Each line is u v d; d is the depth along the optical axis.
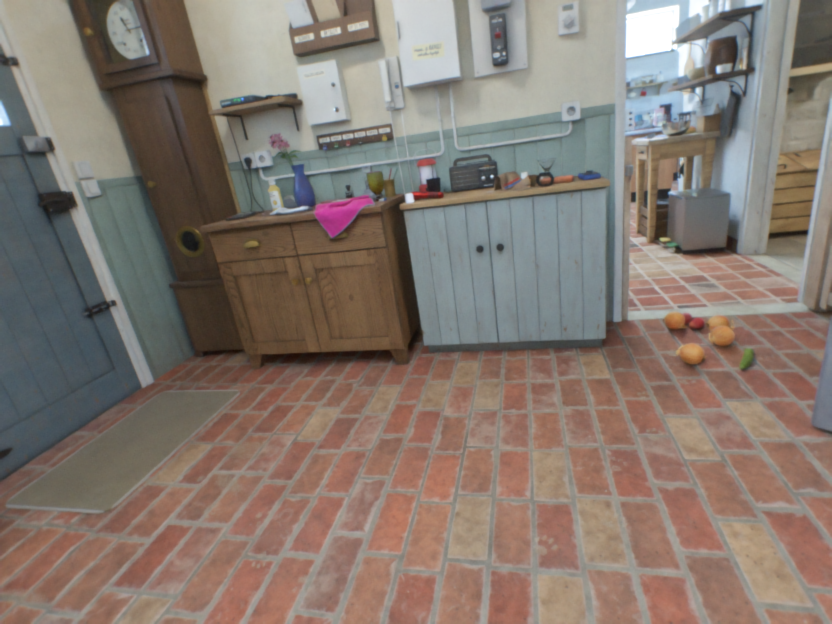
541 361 2.082
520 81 2.075
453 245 2.049
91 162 2.205
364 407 1.911
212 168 2.397
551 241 1.955
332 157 2.375
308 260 2.115
